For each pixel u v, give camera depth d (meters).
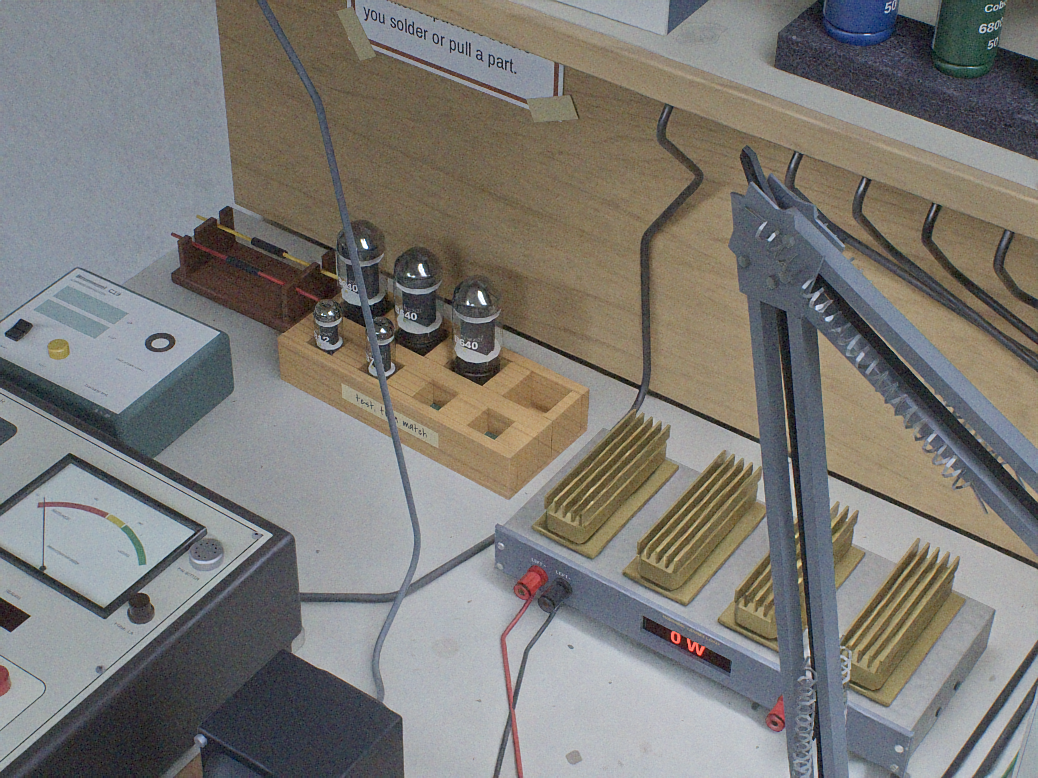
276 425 1.403
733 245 0.847
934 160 0.885
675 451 1.389
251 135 1.553
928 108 0.906
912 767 1.172
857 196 1.123
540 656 1.235
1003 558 1.311
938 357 0.777
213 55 1.572
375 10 1.392
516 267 1.452
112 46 1.644
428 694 1.209
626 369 1.441
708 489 1.243
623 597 1.214
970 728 1.196
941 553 1.313
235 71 1.523
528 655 1.236
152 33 1.603
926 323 1.251
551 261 1.426
